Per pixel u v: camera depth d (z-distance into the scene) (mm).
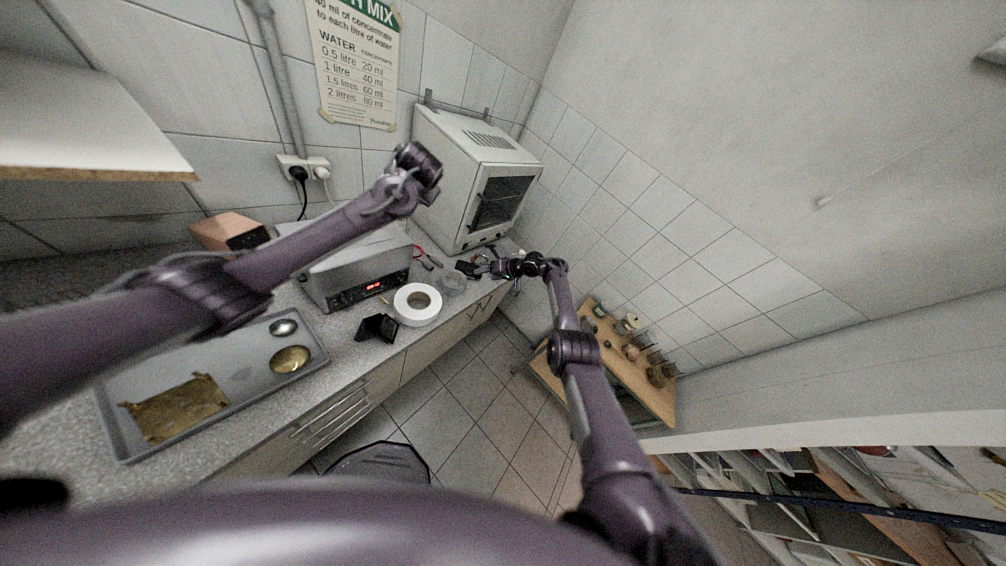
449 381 1509
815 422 749
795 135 773
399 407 1296
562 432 1641
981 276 708
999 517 1376
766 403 889
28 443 368
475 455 1317
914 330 747
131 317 193
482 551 75
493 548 76
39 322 160
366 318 660
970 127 633
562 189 1297
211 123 502
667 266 1147
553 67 1086
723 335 1131
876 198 740
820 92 719
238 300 282
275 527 62
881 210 744
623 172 1091
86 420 394
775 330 1008
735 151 861
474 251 1115
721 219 958
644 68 911
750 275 979
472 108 947
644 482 201
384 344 660
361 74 616
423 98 777
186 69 443
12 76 337
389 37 605
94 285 456
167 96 449
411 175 377
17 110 313
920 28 618
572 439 1635
